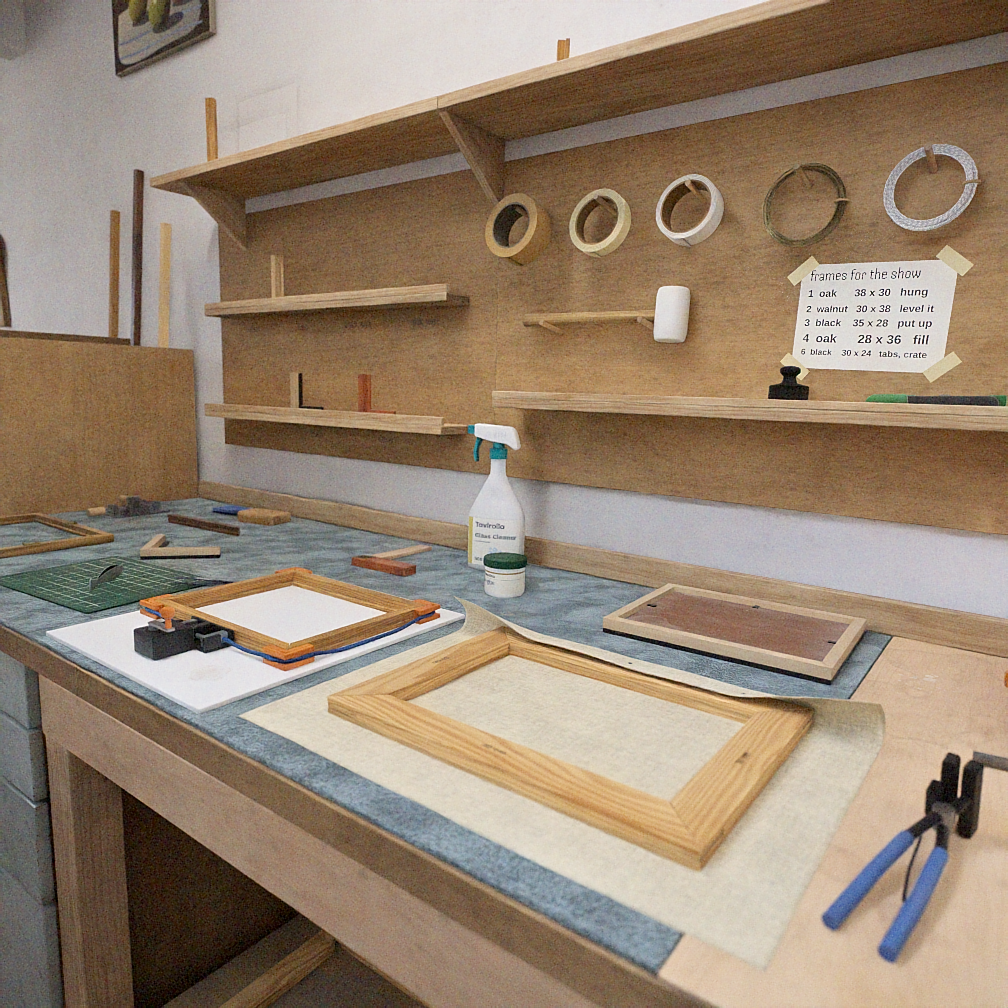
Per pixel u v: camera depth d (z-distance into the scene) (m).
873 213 1.026
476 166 1.326
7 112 2.677
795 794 0.621
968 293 0.970
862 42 0.966
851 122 1.030
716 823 0.545
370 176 1.622
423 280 1.538
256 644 0.891
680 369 1.221
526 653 0.911
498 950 0.505
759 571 1.196
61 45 2.385
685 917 0.472
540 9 1.324
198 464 2.167
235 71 1.864
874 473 1.061
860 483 1.074
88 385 1.861
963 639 0.993
